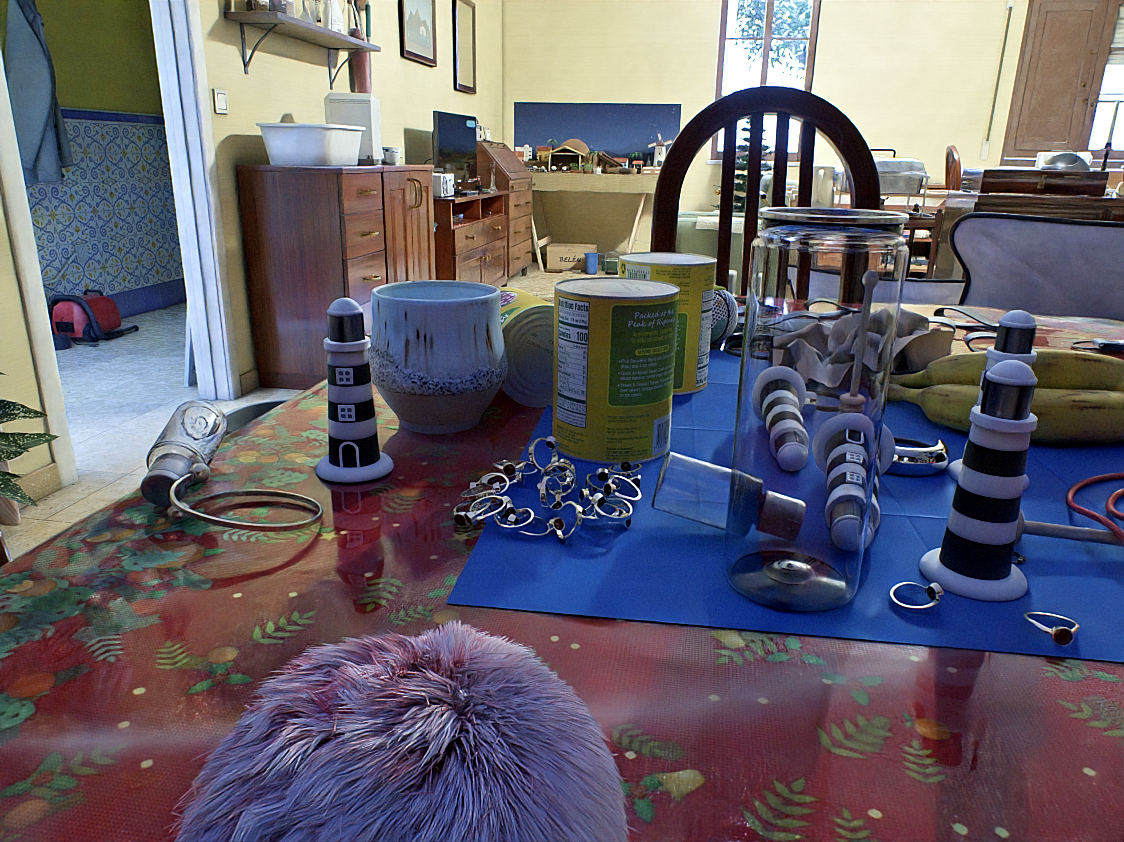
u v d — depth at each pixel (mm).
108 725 262
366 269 3316
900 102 6548
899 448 478
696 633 320
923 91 6498
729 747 258
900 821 231
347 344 438
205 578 351
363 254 3276
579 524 382
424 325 499
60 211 4131
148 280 4831
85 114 4240
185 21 2753
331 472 455
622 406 477
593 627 322
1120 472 494
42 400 2250
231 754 163
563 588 349
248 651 301
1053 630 313
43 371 2236
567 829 148
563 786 152
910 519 423
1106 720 274
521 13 6807
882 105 6576
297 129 3016
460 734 151
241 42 3085
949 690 288
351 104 3433
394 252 3621
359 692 156
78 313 3988
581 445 491
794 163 6799
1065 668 302
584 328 468
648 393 480
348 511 421
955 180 4642
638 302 459
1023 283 1387
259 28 3200
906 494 455
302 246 3140
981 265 1420
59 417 2303
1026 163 6579
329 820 139
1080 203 3266
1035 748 260
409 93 4849
